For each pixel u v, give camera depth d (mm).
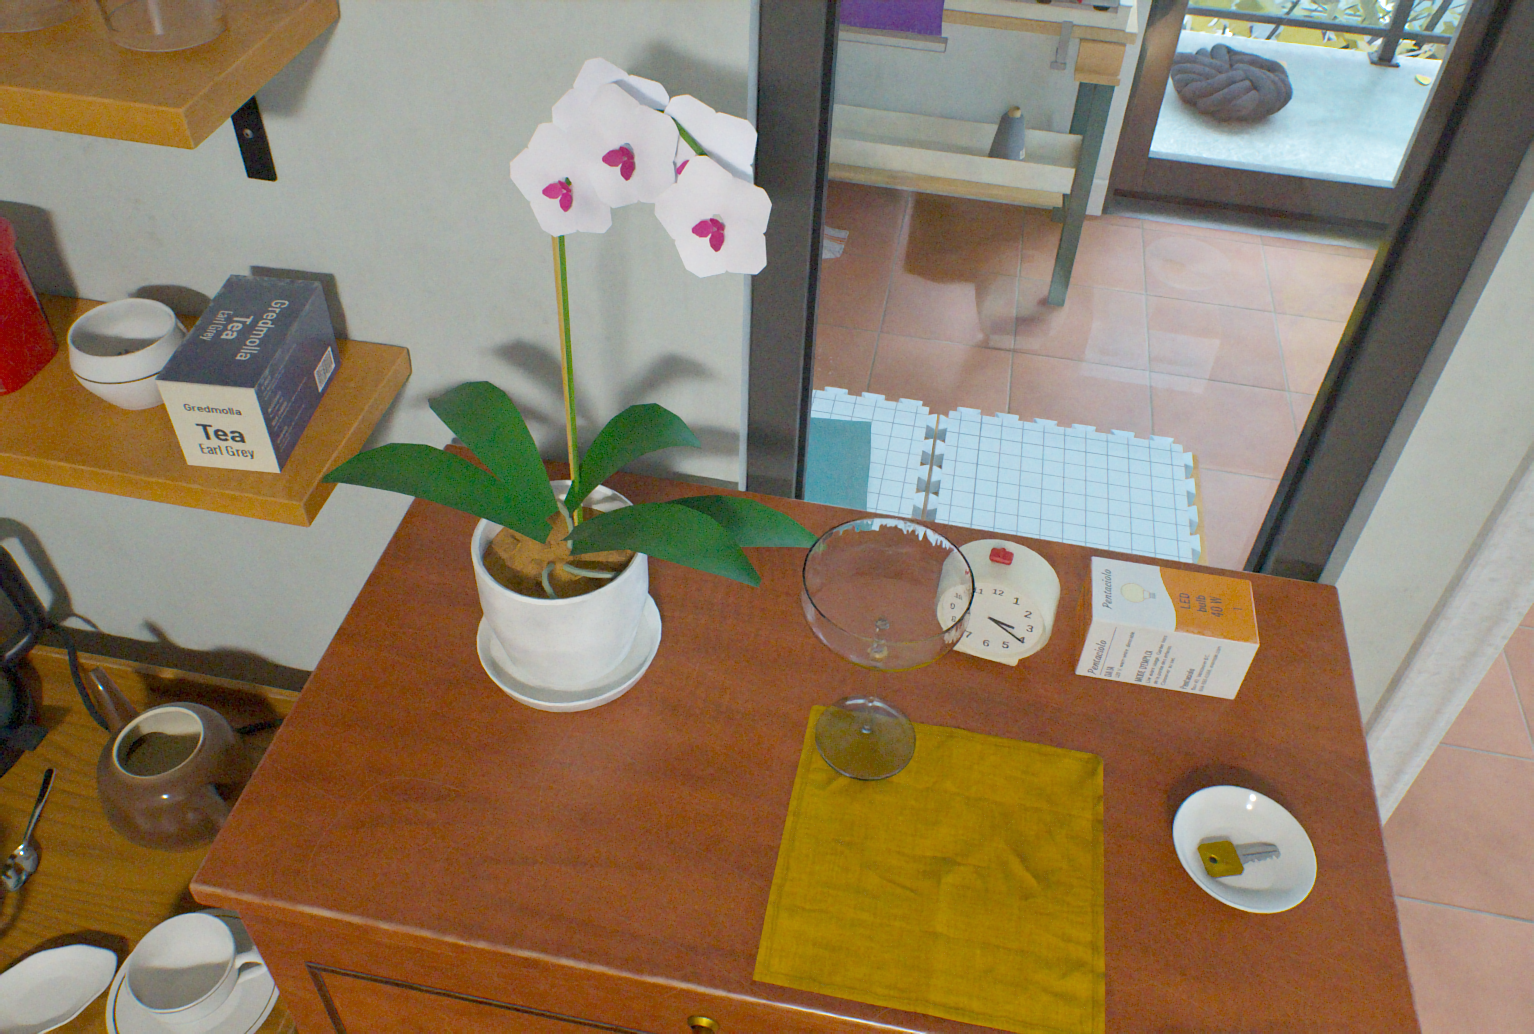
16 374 960
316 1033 919
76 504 1254
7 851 1185
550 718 864
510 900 765
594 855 790
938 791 833
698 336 971
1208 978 749
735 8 792
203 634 1367
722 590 958
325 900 760
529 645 825
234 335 901
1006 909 774
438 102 875
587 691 876
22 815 1213
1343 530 1024
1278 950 764
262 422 881
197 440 898
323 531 1212
